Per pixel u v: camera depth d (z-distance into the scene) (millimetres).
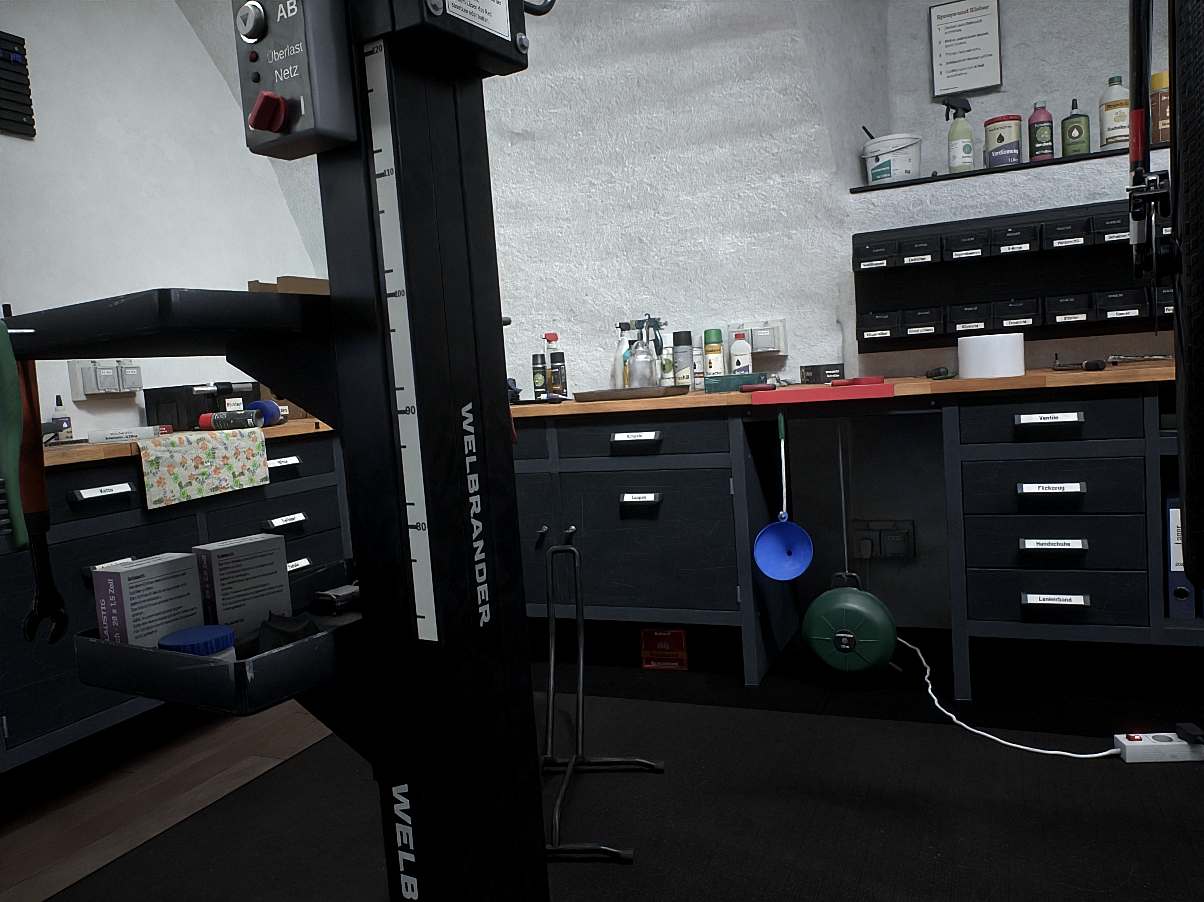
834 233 2997
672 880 1627
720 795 1936
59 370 2763
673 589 2637
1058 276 2740
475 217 832
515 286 3480
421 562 784
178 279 3175
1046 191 2731
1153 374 2075
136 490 2173
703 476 2565
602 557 2718
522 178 3280
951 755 2044
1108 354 2720
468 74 828
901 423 2979
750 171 2992
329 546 2842
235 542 985
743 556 2540
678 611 2637
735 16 2731
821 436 3187
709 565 2585
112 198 2951
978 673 2556
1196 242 674
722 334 3247
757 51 2783
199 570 969
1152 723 2143
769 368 3222
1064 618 2231
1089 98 3017
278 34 738
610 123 3053
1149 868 1555
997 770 1955
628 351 3116
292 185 3620
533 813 887
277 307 782
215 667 759
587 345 3474
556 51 2975
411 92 764
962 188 2819
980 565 2295
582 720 2073
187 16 3238
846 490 3160
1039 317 2614
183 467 2300
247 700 750
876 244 2938
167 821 2018
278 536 1007
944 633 2939
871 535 2967
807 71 2774
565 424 2721
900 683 2524
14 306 2644
